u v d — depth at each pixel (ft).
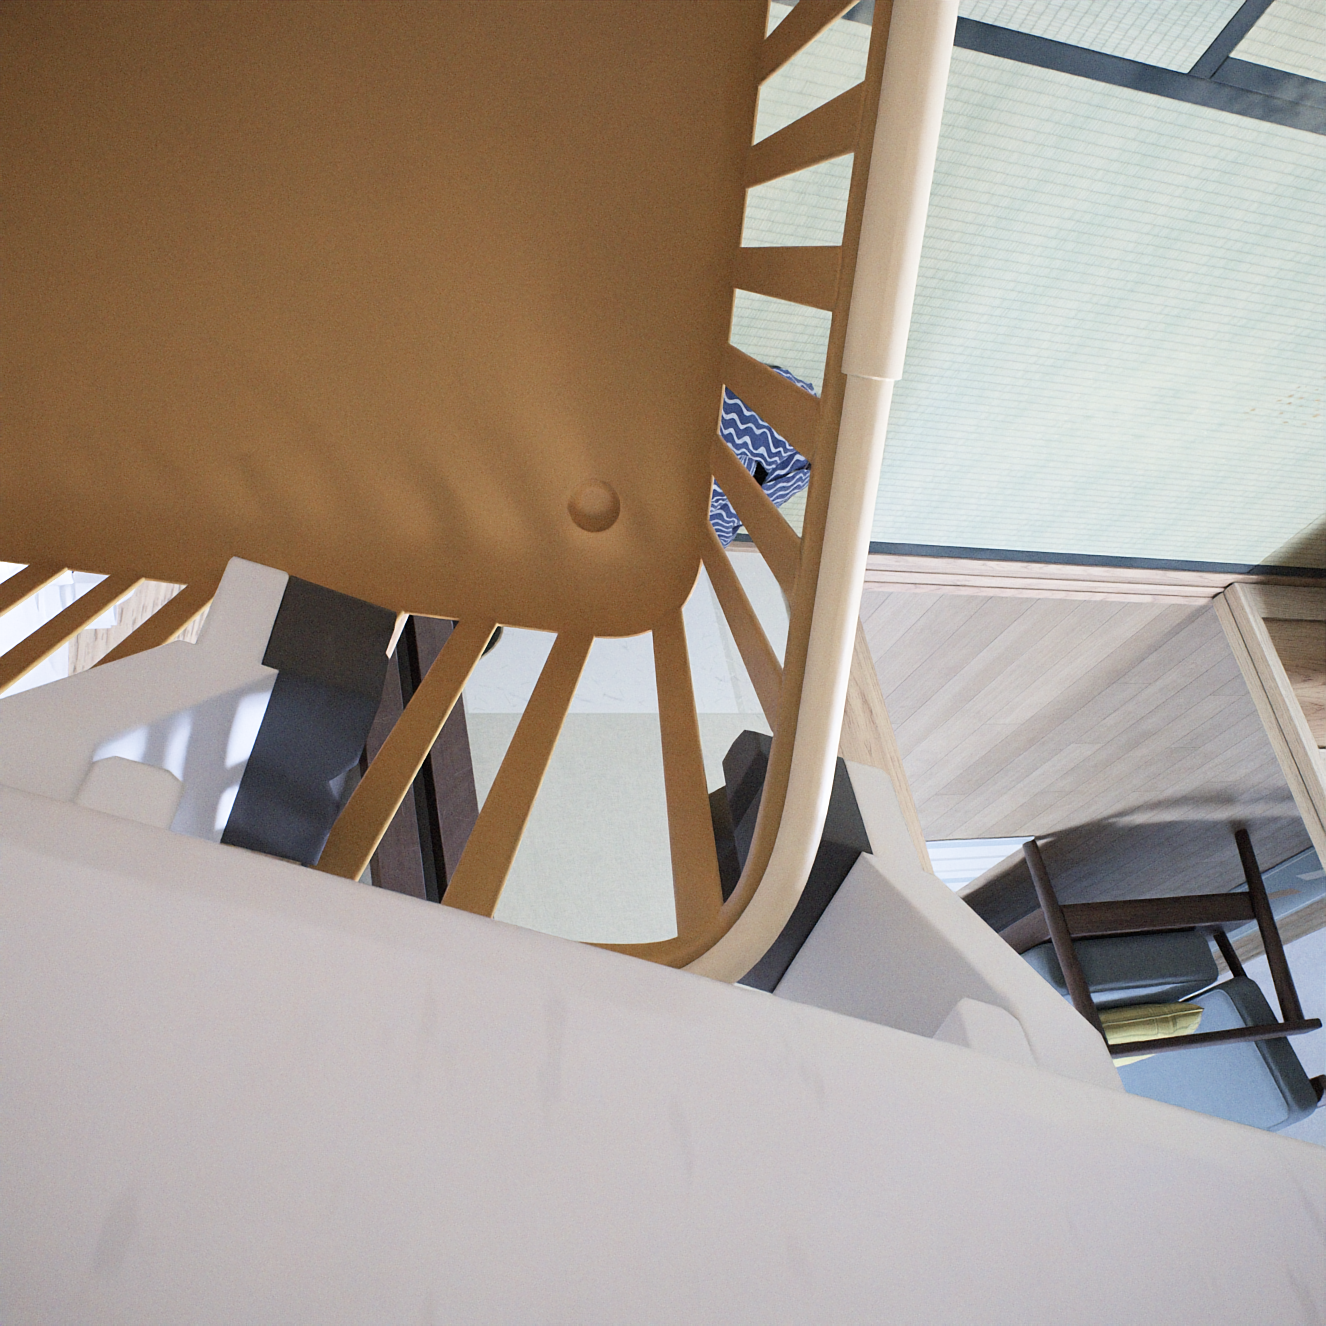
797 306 5.419
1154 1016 12.198
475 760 5.770
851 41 4.371
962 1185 0.259
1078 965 11.670
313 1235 0.196
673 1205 0.227
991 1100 0.282
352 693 0.359
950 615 8.028
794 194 4.896
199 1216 0.191
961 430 6.392
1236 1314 0.262
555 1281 0.206
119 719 0.306
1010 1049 0.343
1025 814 11.518
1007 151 4.915
